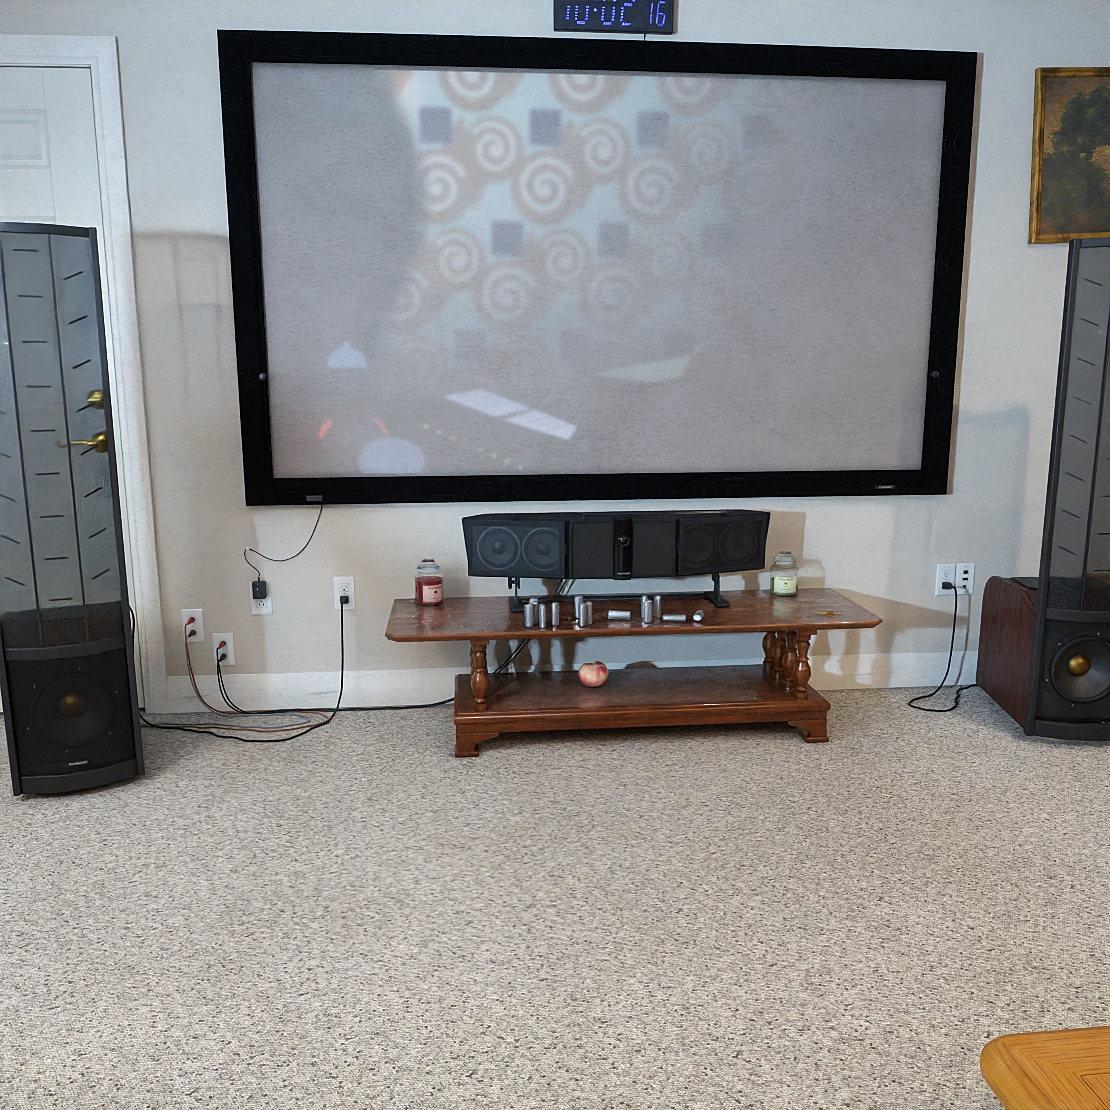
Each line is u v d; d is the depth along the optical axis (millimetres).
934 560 3469
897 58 3084
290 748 2984
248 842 2391
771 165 3139
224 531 3208
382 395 3161
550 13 2999
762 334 3242
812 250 3205
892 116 3146
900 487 3360
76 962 1902
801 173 3153
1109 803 2581
